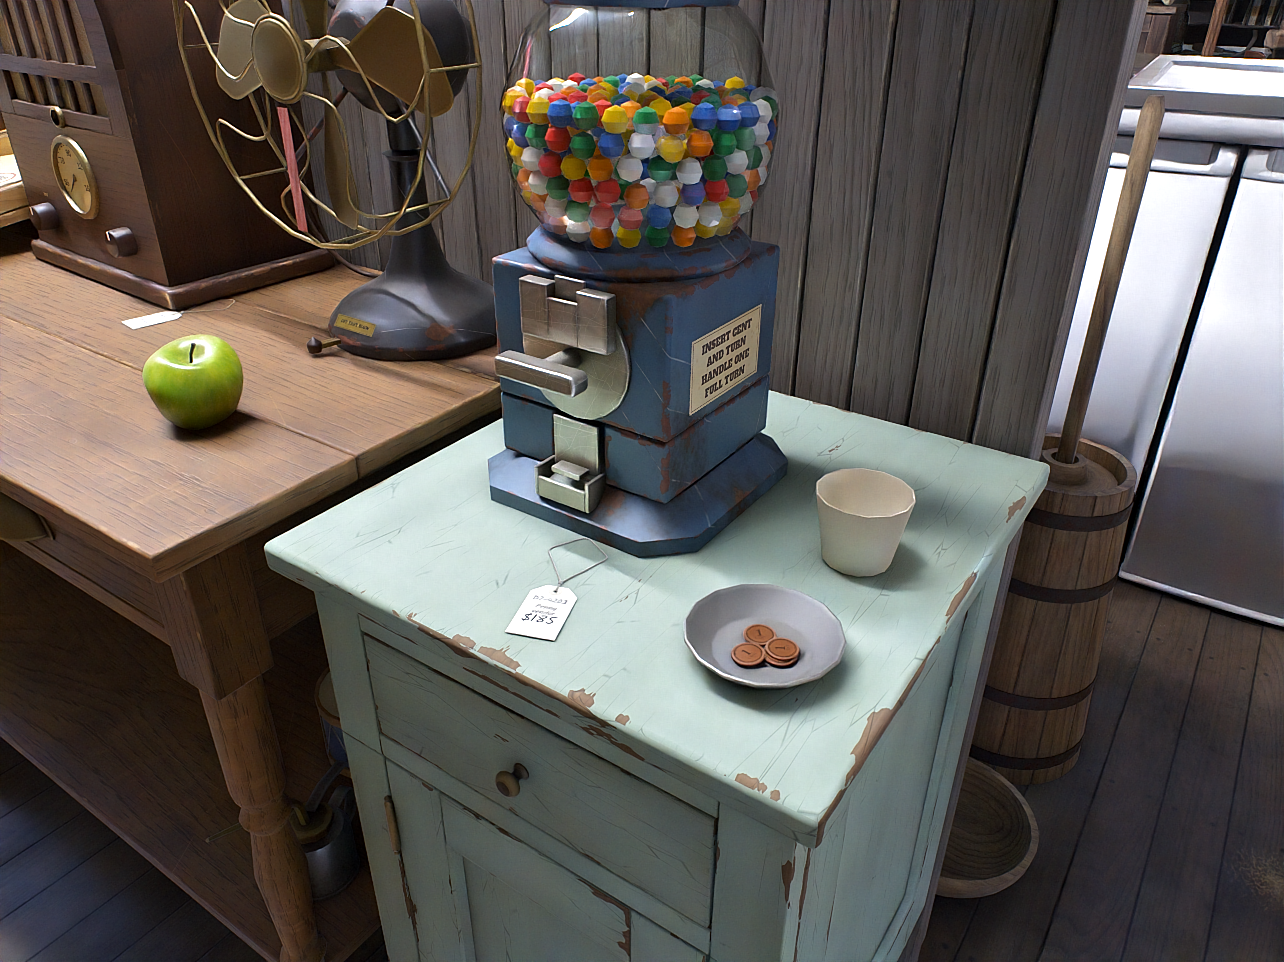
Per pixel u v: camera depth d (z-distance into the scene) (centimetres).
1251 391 159.0
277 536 69.9
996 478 71.0
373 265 115.6
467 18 92.7
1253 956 117.1
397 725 66.3
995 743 139.0
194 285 96.7
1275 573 168.8
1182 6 293.1
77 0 85.2
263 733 73.8
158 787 108.6
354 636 64.7
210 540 61.0
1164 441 170.4
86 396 78.1
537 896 64.9
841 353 84.3
